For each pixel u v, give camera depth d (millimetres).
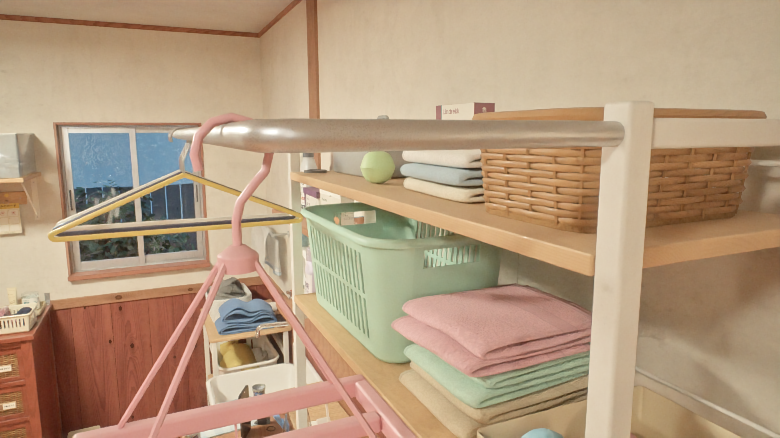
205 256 3018
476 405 579
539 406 621
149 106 2741
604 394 345
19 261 2594
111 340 2813
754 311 578
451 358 584
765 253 564
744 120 363
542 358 612
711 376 629
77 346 2748
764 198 561
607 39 736
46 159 2582
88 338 2764
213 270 334
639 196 325
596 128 307
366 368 777
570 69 804
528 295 731
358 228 1134
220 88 2875
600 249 340
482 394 587
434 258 1055
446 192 613
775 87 544
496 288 766
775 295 557
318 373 2233
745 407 594
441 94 1161
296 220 928
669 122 331
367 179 818
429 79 1206
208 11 2389
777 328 558
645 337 712
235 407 400
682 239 392
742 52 572
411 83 1289
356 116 1644
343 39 1705
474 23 1028
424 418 641
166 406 289
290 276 2624
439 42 1154
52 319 2682
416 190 698
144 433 373
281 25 2449
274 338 2877
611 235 331
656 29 665
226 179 2955
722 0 587
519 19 905
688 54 628
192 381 3023
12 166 2528
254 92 2953
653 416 614
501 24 951
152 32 2699
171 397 291
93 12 2399
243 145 247
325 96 1917
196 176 891
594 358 351
